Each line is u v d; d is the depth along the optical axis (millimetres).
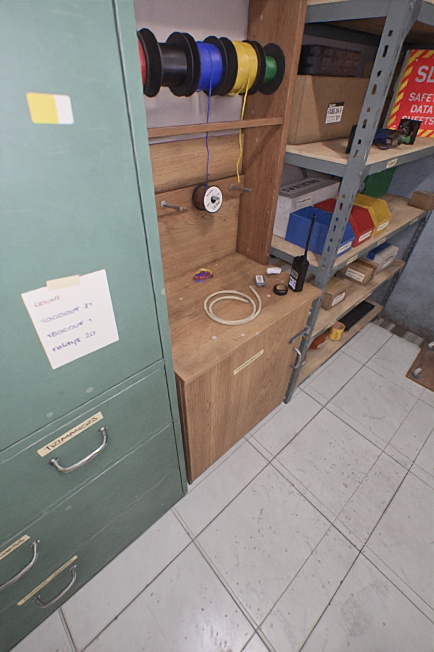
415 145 1189
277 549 1207
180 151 965
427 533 1257
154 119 885
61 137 353
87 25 317
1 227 358
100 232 447
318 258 1213
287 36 846
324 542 1228
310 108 1058
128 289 536
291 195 1274
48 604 865
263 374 1244
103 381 611
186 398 904
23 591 815
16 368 465
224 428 1255
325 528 1267
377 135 1126
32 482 619
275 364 1281
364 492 1382
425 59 1207
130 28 344
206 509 1315
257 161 1110
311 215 1345
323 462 1487
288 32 839
